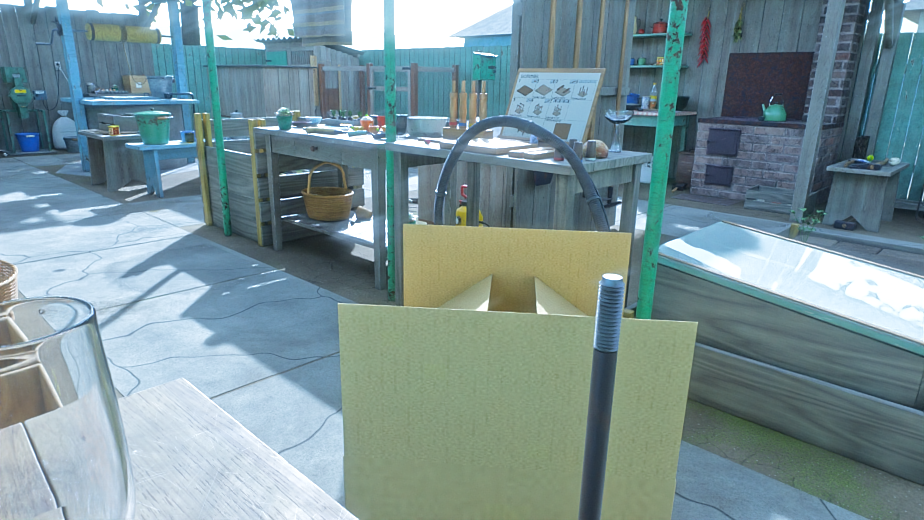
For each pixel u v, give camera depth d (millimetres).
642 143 6889
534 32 3293
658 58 6463
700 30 6207
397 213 2684
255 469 482
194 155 5468
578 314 1195
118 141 5422
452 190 3260
